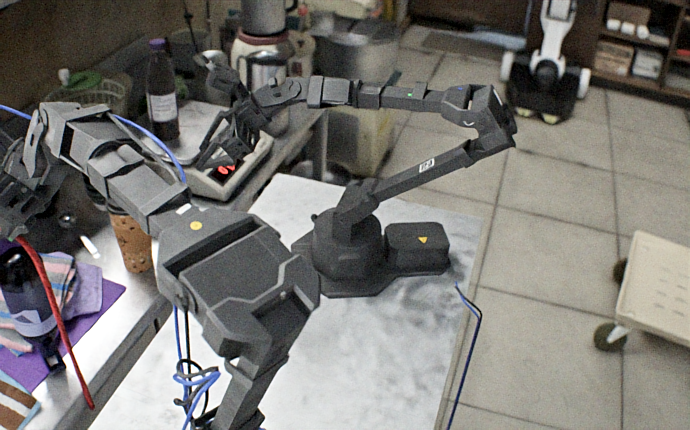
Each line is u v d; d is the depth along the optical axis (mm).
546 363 2131
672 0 3648
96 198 1279
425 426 877
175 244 487
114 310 1080
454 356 2147
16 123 1517
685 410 1956
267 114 1000
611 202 2997
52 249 1204
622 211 2937
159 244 486
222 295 457
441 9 4738
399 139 3382
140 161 573
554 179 3140
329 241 1084
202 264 468
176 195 532
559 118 3636
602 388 2040
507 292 2429
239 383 529
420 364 974
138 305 1095
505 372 2093
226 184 1361
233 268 475
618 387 2043
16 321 856
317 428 867
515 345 2198
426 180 1000
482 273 2515
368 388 930
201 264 468
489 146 903
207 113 1504
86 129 590
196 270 463
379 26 2766
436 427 1900
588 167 3264
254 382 508
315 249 1115
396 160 3201
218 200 1372
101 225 1277
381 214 1296
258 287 472
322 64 2755
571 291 2446
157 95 1290
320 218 1137
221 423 609
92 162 563
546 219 2846
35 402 887
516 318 2311
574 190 3066
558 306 2372
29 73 1540
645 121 3801
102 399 1007
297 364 962
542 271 2541
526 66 3944
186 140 1393
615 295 2435
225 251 482
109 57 1842
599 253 2657
